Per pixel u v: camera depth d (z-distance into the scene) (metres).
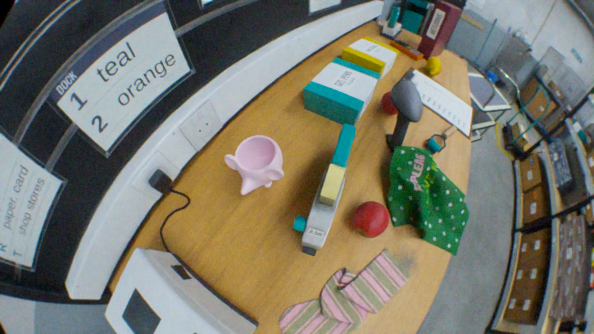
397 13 0.660
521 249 0.964
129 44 0.146
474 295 0.972
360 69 0.495
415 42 0.806
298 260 0.344
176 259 0.302
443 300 0.992
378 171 0.432
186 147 0.341
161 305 0.178
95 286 0.189
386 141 0.471
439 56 0.760
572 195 0.577
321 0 0.435
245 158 0.410
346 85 0.454
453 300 0.981
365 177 0.424
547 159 0.917
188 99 0.321
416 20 1.087
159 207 0.376
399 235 0.366
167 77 0.241
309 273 0.333
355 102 0.427
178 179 0.411
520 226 1.088
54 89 0.068
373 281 0.318
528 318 0.474
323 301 0.300
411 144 0.471
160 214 0.369
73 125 0.125
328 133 0.476
